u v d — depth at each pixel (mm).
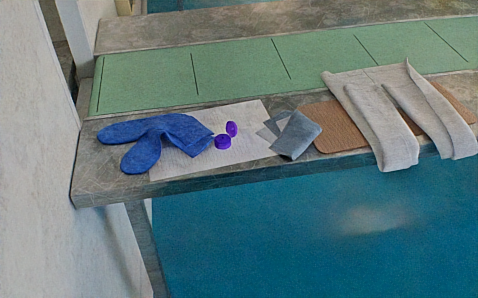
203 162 893
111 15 1728
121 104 1059
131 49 1265
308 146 922
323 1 1485
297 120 931
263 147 924
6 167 581
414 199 1808
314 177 1921
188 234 1704
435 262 1576
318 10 1432
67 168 860
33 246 634
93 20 1340
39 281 636
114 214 1245
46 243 689
